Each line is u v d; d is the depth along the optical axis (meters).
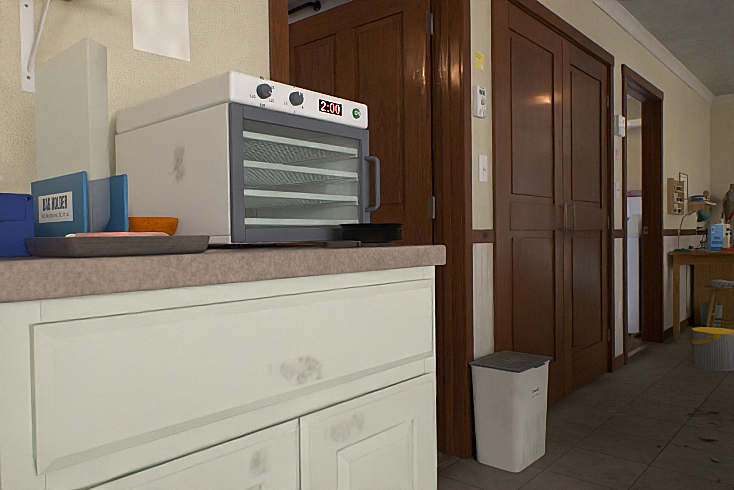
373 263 0.879
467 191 2.267
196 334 0.648
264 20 1.504
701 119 5.865
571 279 3.196
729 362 3.661
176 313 0.633
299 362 0.769
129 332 0.587
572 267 3.197
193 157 0.944
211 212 0.912
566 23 3.037
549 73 2.939
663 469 2.157
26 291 0.510
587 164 3.366
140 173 1.071
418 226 2.344
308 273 0.774
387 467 0.917
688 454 2.299
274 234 0.932
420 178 2.331
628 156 6.795
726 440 2.445
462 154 2.257
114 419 0.576
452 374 2.306
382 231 0.940
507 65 2.573
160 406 0.614
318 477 0.797
